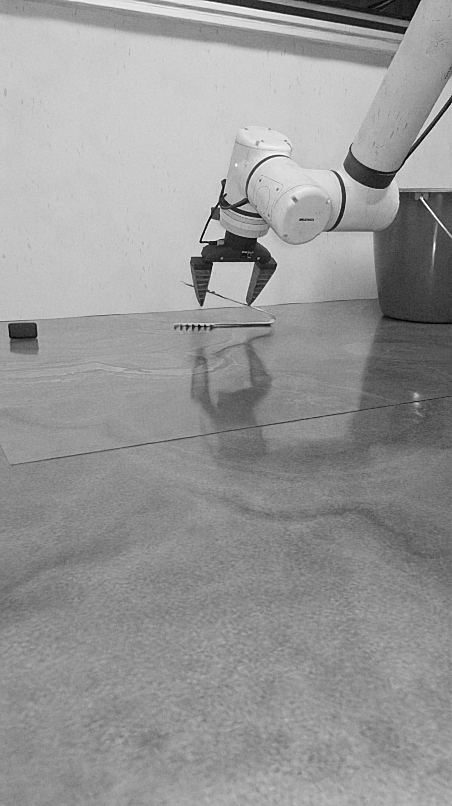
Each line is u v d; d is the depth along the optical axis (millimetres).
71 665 341
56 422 718
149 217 1413
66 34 1240
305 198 984
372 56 1561
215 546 463
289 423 729
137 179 1380
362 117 1595
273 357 1045
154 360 1012
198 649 355
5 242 1295
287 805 263
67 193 1318
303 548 462
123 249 1407
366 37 1495
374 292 1751
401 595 408
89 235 1366
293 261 1616
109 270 1406
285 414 758
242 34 1399
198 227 1472
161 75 1345
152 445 656
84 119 1298
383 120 961
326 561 446
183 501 533
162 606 393
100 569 431
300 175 1010
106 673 336
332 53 1508
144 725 303
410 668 343
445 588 416
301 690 326
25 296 1339
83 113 1294
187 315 1438
